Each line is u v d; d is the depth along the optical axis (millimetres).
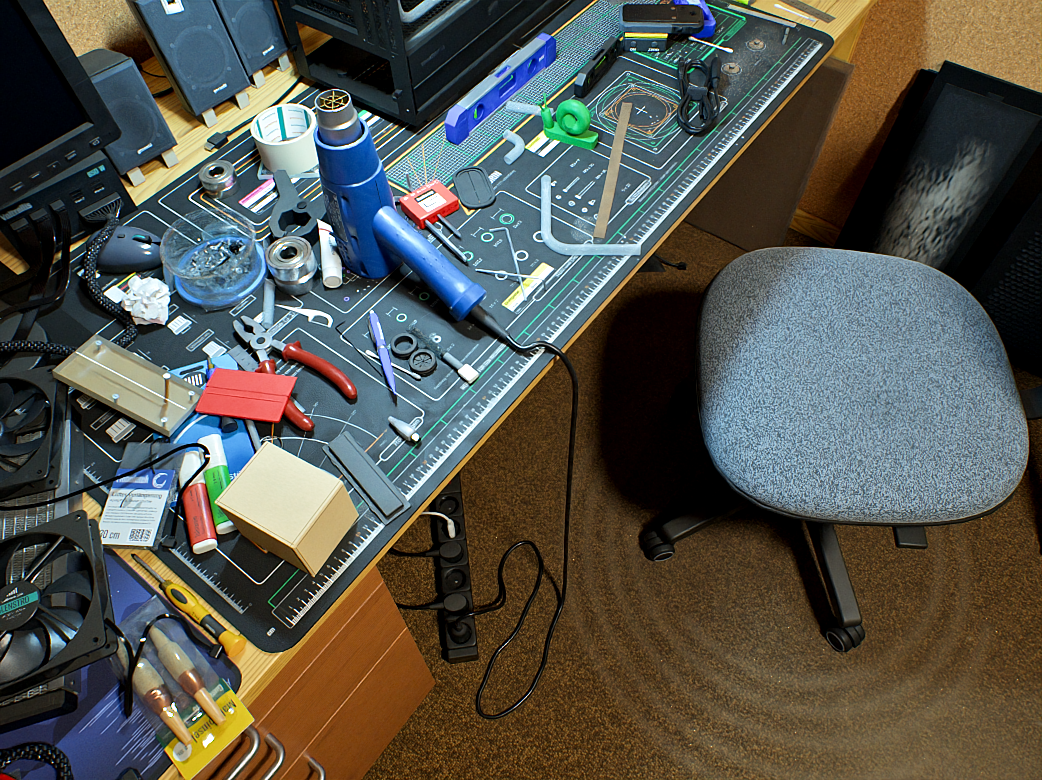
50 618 662
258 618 702
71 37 1112
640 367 1755
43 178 759
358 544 740
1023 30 1378
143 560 739
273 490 692
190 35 1017
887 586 1456
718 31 1207
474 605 1455
